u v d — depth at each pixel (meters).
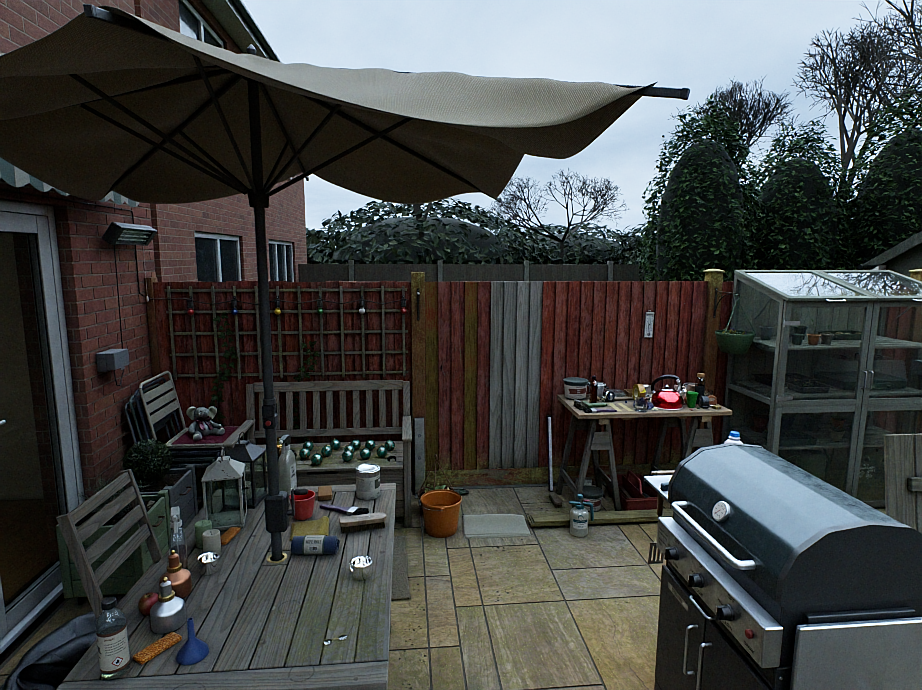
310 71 1.516
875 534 1.506
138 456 3.347
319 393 4.183
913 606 1.568
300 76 1.423
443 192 2.768
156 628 1.641
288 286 4.113
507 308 4.295
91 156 2.104
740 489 1.829
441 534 3.681
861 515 1.562
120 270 3.659
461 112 1.127
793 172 9.949
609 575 3.264
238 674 1.490
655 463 4.402
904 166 9.500
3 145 1.866
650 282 4.377
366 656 1.559
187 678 1.476
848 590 1.525
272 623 1.697
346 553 2.097
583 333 4.385
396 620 2.857
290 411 4.156
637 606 2.978
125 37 1.083
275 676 1.484
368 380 4.287
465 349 4.308
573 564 3.379
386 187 2.638
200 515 2.397
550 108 1.086
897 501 1.925
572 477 4.562
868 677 1.538
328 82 1.347
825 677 1.525
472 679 2.461
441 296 4.231
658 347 4.465
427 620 2.864
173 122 2.087
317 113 2.097
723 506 1.811
